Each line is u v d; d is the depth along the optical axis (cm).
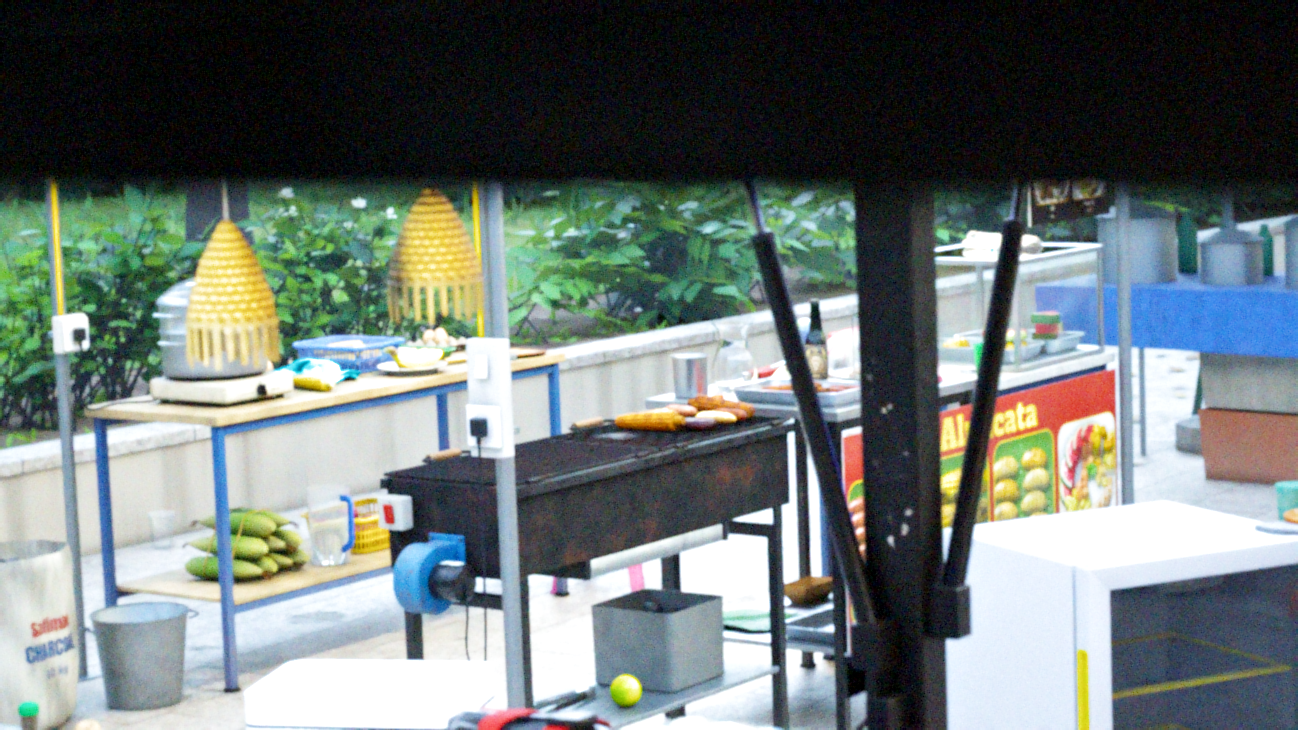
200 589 800.2
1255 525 499.8
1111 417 804.5
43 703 741.6
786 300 259.9
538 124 29.0
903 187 26.5
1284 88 24.1
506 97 29.2
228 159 31.6
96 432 803.8
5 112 33.7
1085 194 25.4
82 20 32.8
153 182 32.4
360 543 842.9
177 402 804.7
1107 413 802.5
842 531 258.6
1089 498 796.1
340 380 838.2
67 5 62.8
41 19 33.2
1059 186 25.5
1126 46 24.9
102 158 32.8
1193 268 1102.6
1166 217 1070.5
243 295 234.5
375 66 30.2
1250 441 1054.8
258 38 31.1
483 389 585.5
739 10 27.3
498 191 29.4
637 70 28.1
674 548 658.9
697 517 665.2
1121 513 521.3
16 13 33.6
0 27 33.6
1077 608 475.9
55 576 744.6
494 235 584.4
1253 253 1051.1
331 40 30.5
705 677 681.6
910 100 26.3
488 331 943.4
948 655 514.3
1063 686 481.7
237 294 234.4
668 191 28.1
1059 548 490.3
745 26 27.3
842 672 704.2
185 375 792.9
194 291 235.7
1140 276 1069.5
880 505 259.0
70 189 33.2
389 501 625.2
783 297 259.9
